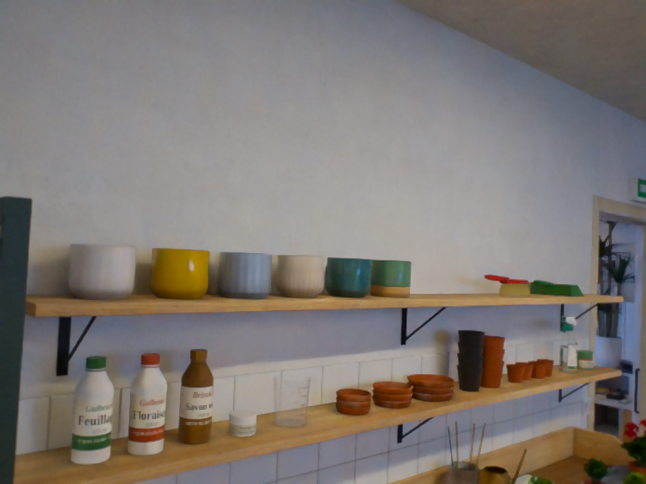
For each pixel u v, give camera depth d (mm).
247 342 1554
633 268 4986
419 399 1824
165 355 1400
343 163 1784
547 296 2246
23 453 1193
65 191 1250
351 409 1601
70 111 1257
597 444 2624
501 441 2348
